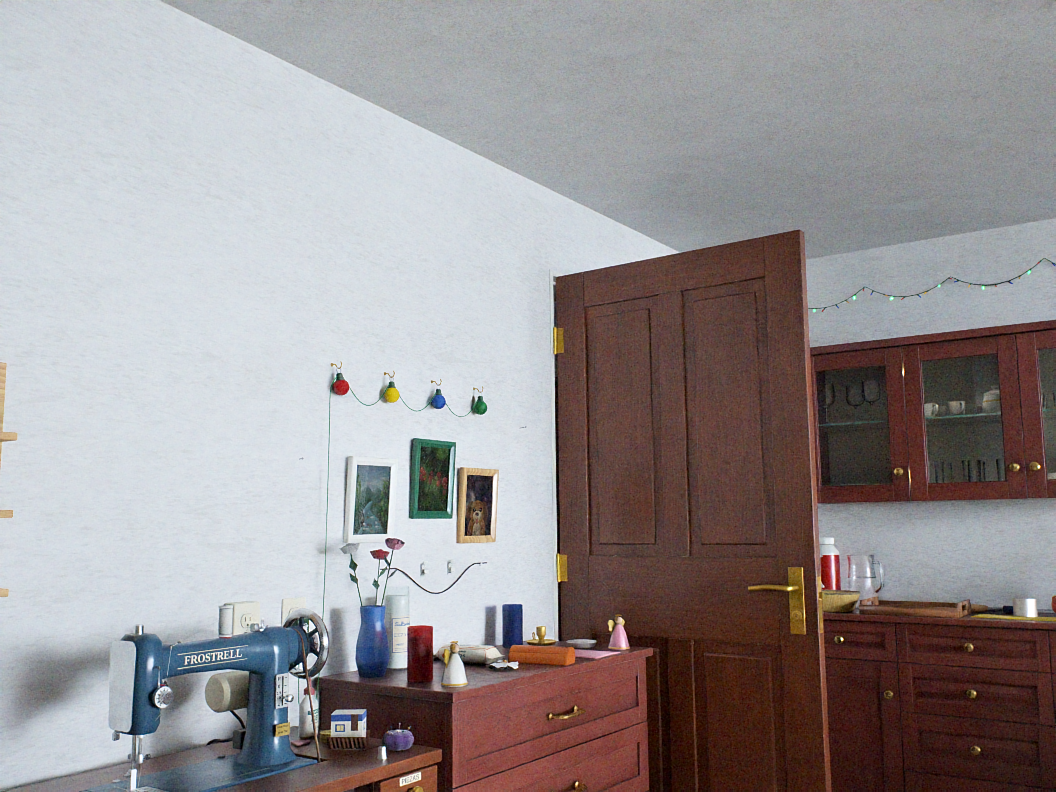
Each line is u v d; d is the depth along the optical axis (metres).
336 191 2.515
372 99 2.628
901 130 2.876
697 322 2.980
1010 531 3.711
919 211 3.631
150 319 2.041
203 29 2.214
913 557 3.901
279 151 2.369
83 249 1.931
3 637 1.744
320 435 2.400
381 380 2.593
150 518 2.002
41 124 1.882
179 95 2.146
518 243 3.168
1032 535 3.667
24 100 1.858
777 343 2.813
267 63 2.361
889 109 2.728
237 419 2.201
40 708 1.787
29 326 1.830
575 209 3.478
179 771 1.779
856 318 4.128
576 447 3.198
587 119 2.773
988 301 3.837
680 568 2.929
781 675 2.723
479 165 3.030
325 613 2.366
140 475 1.992
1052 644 3.247
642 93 2.609
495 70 2.468
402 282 2.693
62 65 1.928
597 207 3.546
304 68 2.446
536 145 2.960
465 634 2.787
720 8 2.182
